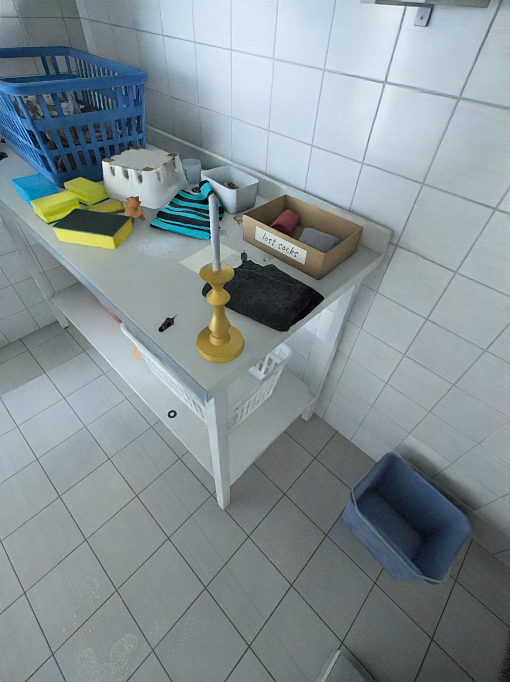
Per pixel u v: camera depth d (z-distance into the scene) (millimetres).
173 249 775
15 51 1059
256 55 810
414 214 743
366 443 1346
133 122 958
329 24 666
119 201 901
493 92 551
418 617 1031
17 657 920
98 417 1435
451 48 559
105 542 1119
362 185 792
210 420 701
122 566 1076
